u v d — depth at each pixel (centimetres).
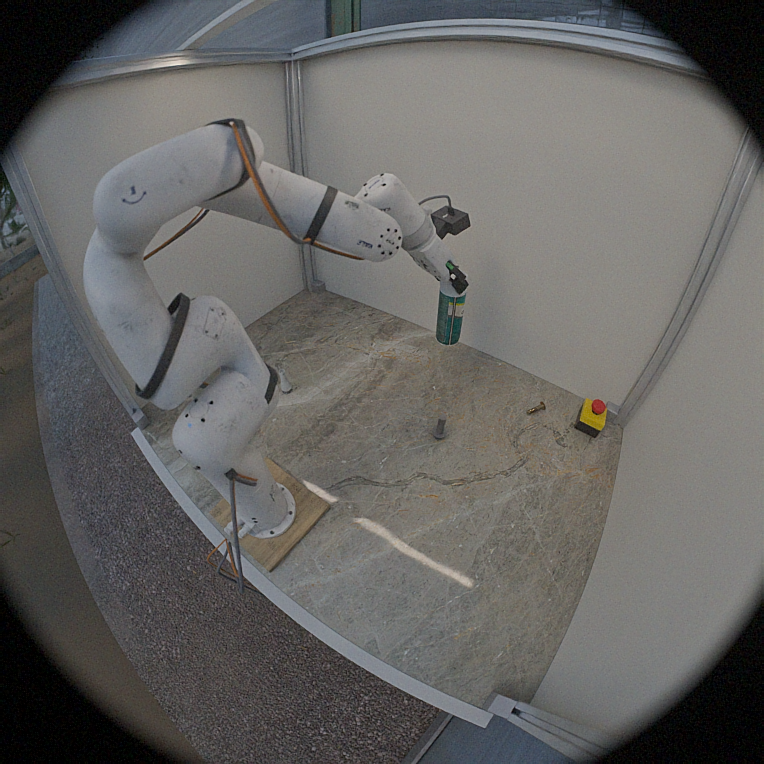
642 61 26.2
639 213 46.3
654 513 37.0
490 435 74.0
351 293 112.4
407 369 89.4
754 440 19.6
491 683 35.2
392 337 99.0
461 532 57.7
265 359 92.2
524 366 88.5
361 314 107.5
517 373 88.5
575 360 77.0
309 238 39.8
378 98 62.0
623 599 31.1
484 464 68.5
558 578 48.5
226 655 91.5
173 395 32.6
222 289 88.9
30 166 28.1
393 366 90.2
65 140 31.3
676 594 21.0
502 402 81.1
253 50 49.2
